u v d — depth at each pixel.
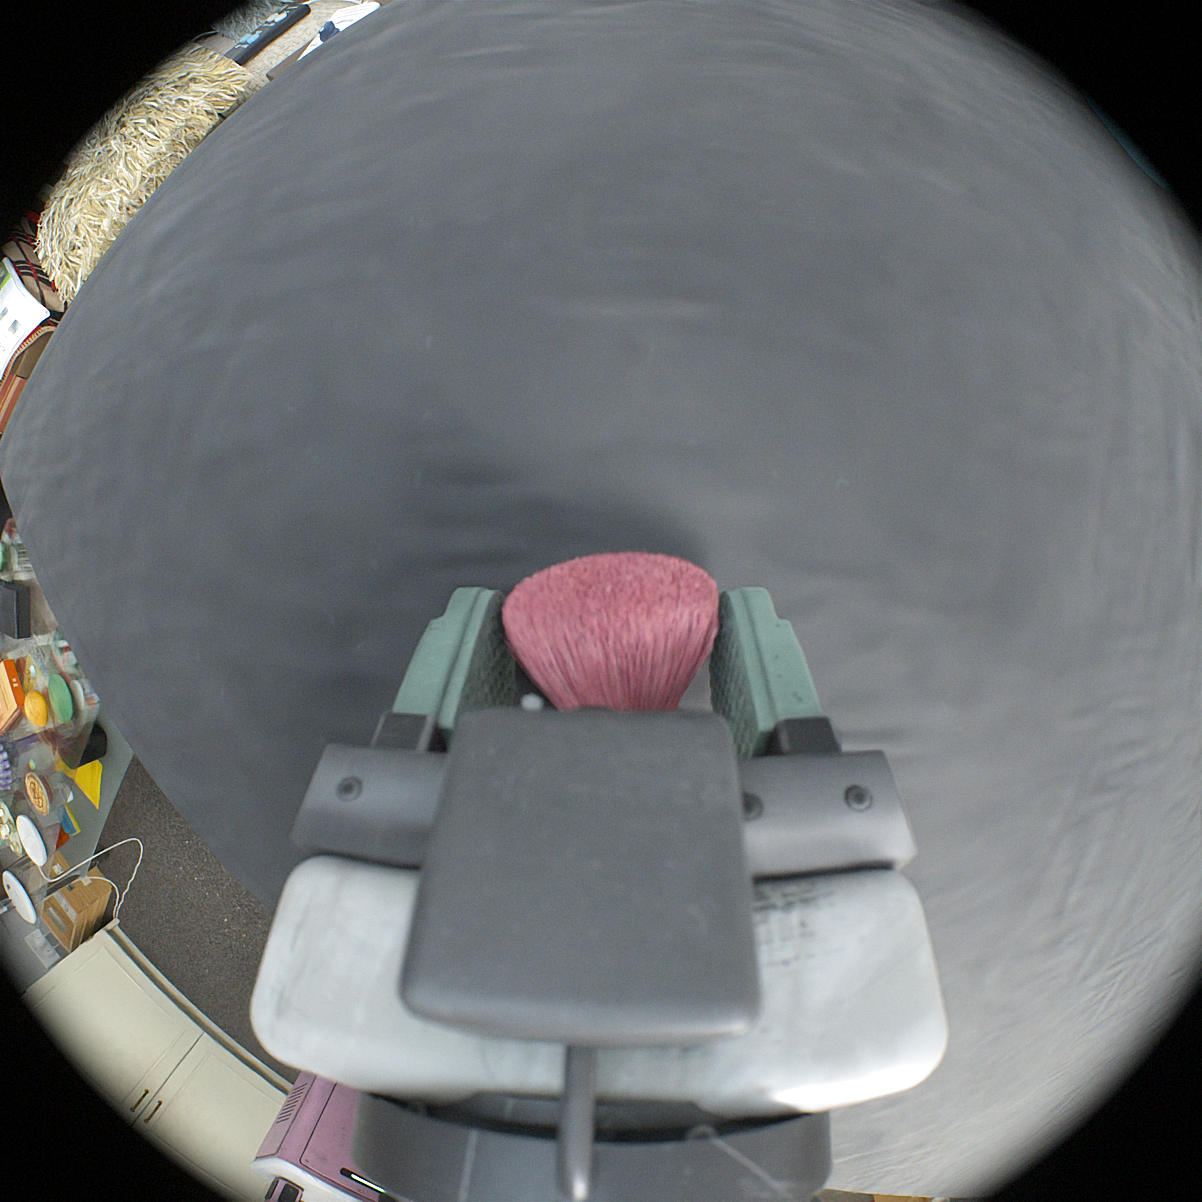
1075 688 0.164
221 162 0.137
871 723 0.163
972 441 0.154
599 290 0.149
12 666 0.560
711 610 0.116
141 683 0.159
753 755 0.094
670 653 0.112
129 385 0.147
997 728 0.164
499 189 0.144
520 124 0.141
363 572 0.156
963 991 0.179
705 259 0.148
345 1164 0.408
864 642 0.160
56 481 0.150
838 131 0.141
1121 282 0.145
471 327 0.150
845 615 0.159
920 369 0.152
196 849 1.020
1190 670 0.165
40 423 0.146
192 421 0.150
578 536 0.156
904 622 0.160
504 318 0.150
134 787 1.004
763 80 0.138
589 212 0.146
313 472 0.153
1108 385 0.151
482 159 0.143
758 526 0.157
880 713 0.163
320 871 0.060
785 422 0.154
